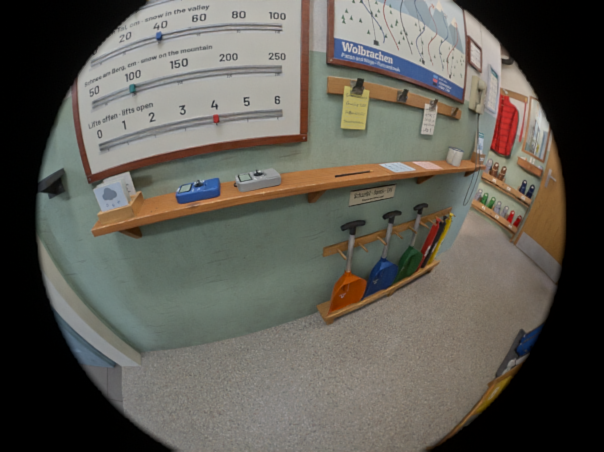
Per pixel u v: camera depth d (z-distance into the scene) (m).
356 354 0.931
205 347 0.929
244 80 0.411
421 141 0.765
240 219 0.637
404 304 1.191
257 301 0.896
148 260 0.569
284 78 0.442
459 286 1.260
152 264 0.583
